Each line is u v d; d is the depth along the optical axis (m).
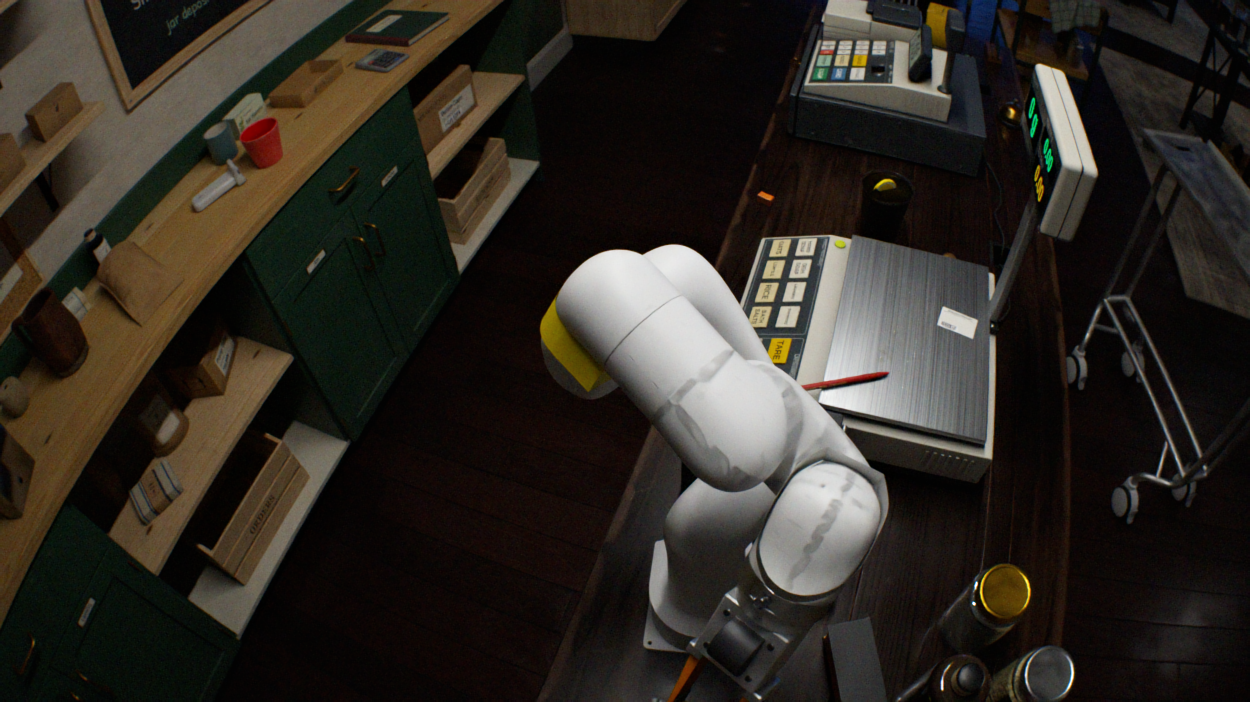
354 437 1.984
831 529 0.446
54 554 0.936
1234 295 2.308
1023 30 2.885
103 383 1.113
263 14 1.693
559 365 0.575
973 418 0.847
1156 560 1.623
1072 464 1.894
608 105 3.315
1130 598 1.563
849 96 1.358
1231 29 4.851
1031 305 1.126
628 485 0.952
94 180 1.289
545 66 3.530
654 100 3.326
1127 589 1.585
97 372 1.134
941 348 0.926
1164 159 1.448
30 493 0.932
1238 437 1.361
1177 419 1.945
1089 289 2.381
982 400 0.864
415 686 1.593
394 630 1.699
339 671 1.610
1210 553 1.589
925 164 1.389
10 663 0.772
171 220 1.454
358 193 1.769
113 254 1.250
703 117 3.203
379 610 1.737
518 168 2.824
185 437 1.508
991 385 0.903
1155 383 2.058
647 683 0.767
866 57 1.402
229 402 1.579
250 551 1.666
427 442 2.104
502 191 2.724
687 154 3.008
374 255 1.908
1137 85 3.574
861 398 0.881
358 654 1.647
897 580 0.830
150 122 1.422
